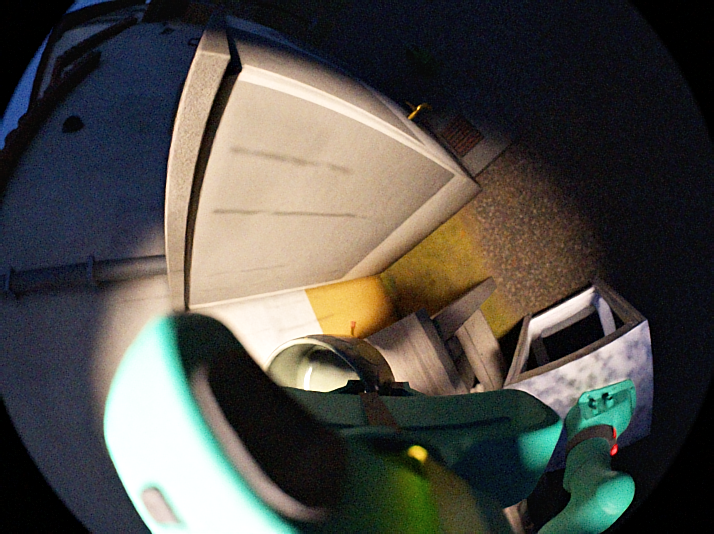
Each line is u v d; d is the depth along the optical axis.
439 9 0.951
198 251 0.519
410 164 0.621
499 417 0.089
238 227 0.527
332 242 0.844
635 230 0.504
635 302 0.508
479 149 1.018
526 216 0.932
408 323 0.483
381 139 0.485
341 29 1.627
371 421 0.084
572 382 0.343
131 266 0.606
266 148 0.375
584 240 0.724
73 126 0.531
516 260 0.990
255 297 0.962
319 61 0.597
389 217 0.874
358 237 0.909
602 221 0.643
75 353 0.355
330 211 0.662
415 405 0.116
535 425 0.063
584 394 0.306
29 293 0.240
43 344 0.241
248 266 0.711
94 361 0.407
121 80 0.959
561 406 0.353
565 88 0.621
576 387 0.332
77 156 0.575
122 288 0.614
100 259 0.579
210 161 0.335
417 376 0.473
